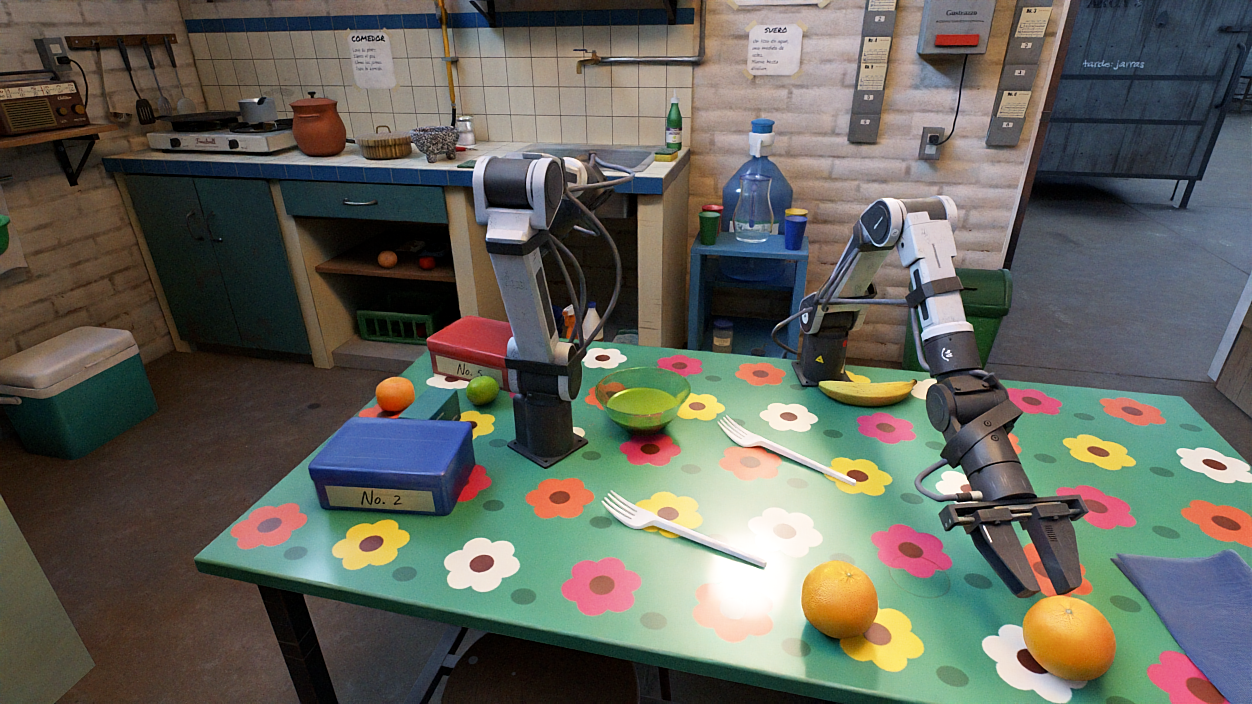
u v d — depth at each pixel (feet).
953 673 2.109
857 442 3.273
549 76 8.624
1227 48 14.629
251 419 8.144
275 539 2.709
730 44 7.982
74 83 7.661
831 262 8.875
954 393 2.502
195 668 4.971
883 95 7.714
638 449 3.247
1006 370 8.998
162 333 9.728
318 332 9.064
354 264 8.843
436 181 7.529
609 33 8.216
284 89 9.608
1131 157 15.991
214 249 8.785
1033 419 3.436
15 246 7.444
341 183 7.860
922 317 2.683
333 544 2.679
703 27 7.871
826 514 2.800
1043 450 3.188
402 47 8.918
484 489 2.984
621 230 9.386
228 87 9.811
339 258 9.083
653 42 8.141
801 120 8.168
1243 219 15.481
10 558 4.353
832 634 2.159
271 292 8.858
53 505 6.708
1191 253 13.310
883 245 2.807
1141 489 2.914
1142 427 3.353
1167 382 8.639
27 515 6.573
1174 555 2.553
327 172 7.817
